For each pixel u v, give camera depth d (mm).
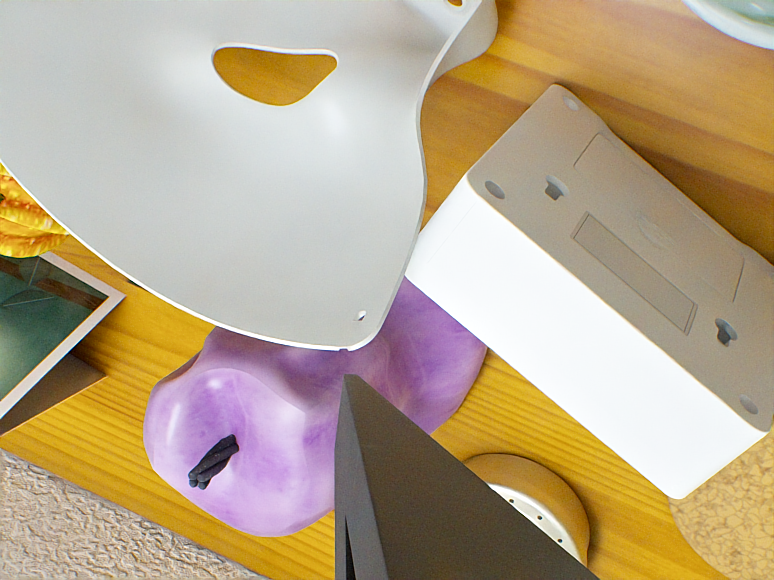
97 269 435
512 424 400
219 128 303
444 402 373
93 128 286
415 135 279
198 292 280
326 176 293
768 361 285
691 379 257
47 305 423
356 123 289
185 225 291
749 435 259
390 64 293
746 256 323
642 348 257
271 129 300
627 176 309
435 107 344
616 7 307
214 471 298
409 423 103
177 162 296
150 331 442
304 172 296
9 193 328
